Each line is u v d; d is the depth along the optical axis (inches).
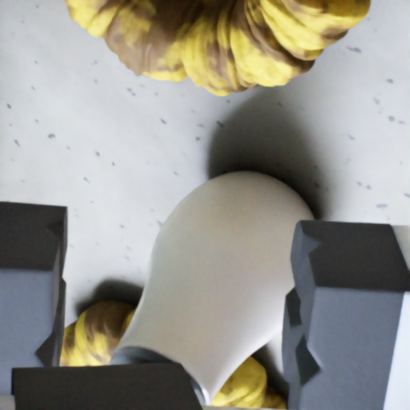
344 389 4.21
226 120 13.53
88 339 17.20
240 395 16.43
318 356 4.15
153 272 13.11
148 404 2.59
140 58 12.17
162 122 14.11
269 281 12.83
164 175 14.84
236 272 12.70
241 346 12.76
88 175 15.65
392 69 11.77
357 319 4.08
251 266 12.75
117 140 14.79
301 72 11.50
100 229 16.45
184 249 12.90
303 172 13.53
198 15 11.84
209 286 12.62
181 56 11.91
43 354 4.18
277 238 12.98
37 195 16.60
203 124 13.77
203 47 11.69
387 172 12.86
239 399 16.45
